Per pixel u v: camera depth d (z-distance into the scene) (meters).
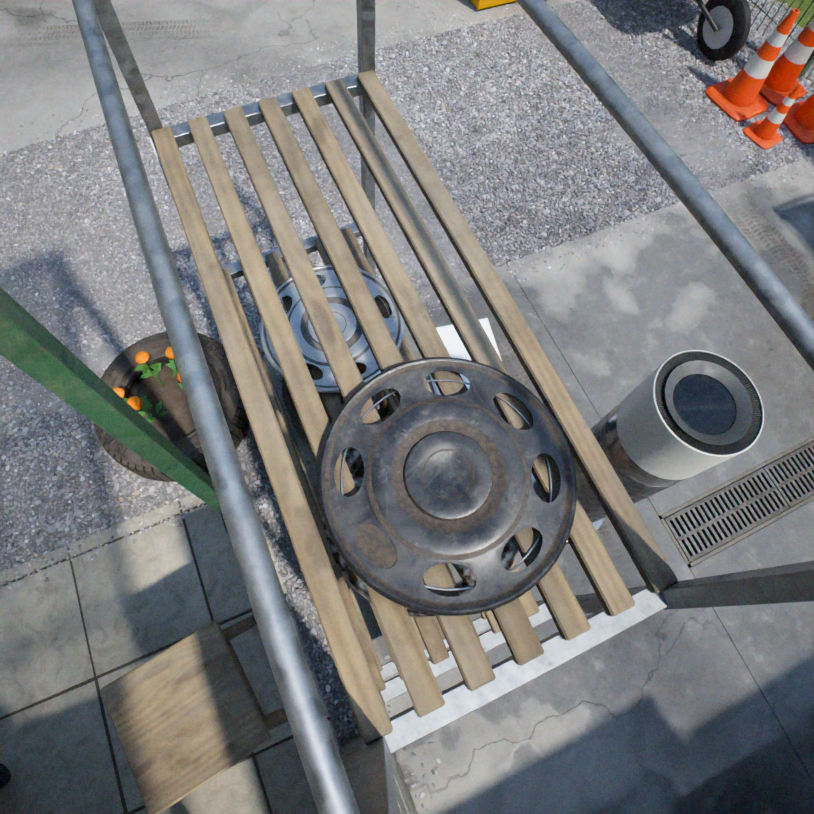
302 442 2.051
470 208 2.522
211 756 1.268
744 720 1.723
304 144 2.650
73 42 2.910
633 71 2.954
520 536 0.779
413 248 0.983
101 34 0.550
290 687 0.317
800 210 2.595
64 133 2.636
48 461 1.993
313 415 0.842
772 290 0.443
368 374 1.380
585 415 2.130
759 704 1.743
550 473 0.813
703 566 1.915
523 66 2.927
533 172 2.635
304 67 2.873
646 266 2.425
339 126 2.708
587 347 2.251
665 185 2.627
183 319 0.414
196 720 1.297
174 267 0.439
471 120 2.752
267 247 2.401
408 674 0.705
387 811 0.409
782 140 2.785
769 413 2.159
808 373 2.238
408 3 3.119
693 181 0.485
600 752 1.679
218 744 1.278
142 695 1.313
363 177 1.451
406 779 1.635
